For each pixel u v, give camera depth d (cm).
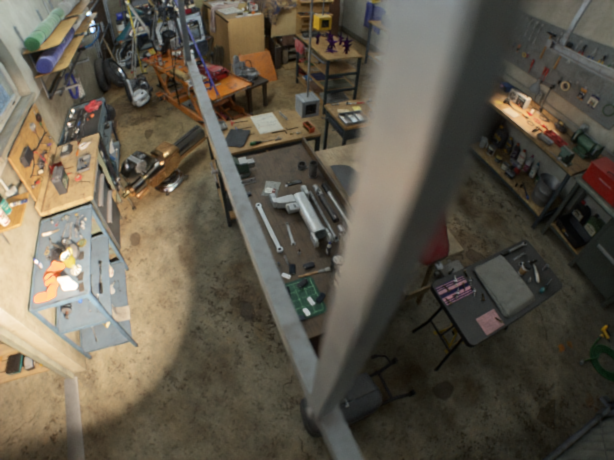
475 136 9.0
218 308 270.0
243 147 268.6
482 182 383.0
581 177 268.6
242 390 227.8
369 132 11.0
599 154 273.2
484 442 200.2
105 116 331.3
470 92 7.6
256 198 228.8
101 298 215.1
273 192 230.5
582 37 261.2
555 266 303.5
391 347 252.1
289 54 572.9
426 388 230.1
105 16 599.6
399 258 12.8
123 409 209.9
